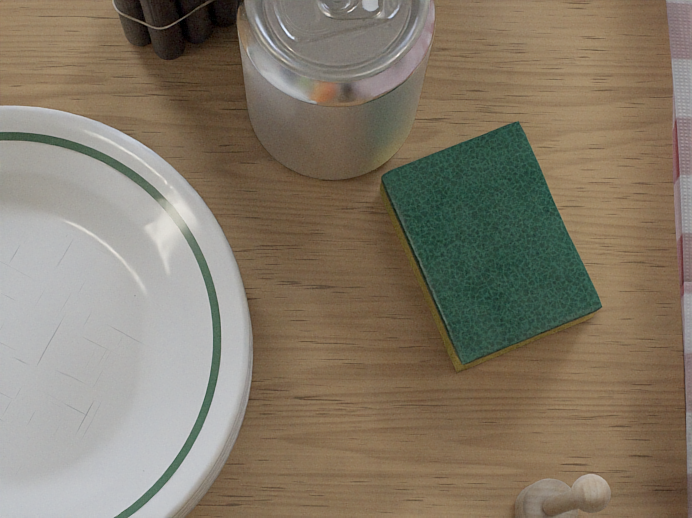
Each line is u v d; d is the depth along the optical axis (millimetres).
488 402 626
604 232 641
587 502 511
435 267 613
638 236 640
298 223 639
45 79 649
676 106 631
